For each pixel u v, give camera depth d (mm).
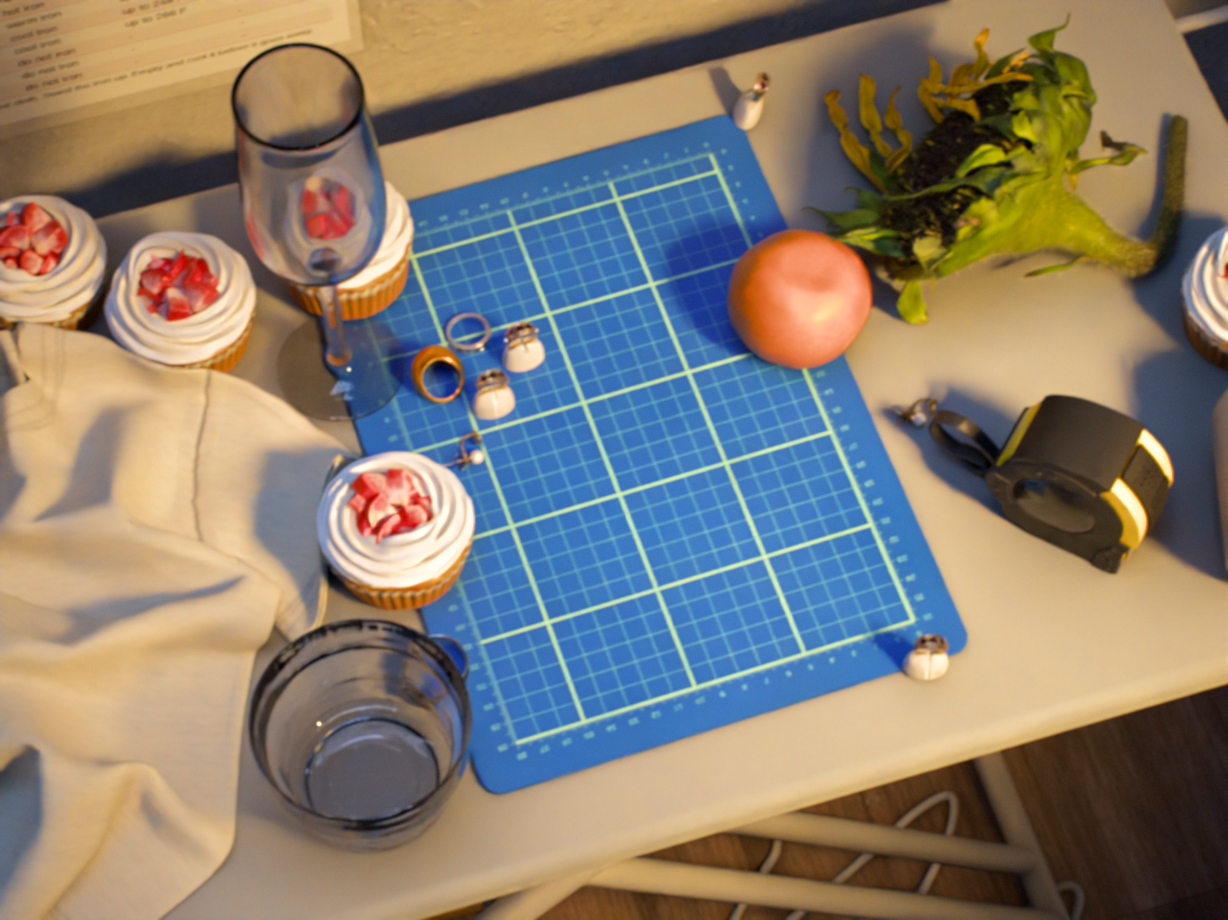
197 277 1296
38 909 1194
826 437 1309
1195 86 1400
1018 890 2172
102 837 1208
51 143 1417
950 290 1348
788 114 1395
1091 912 2164
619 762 1239
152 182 1470
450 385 1323
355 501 1240
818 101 1398
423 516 1240
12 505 1267
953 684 1254
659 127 1392
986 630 1266
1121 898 2169
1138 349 1332
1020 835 2164
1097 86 1401
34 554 1275
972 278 1351
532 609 1270
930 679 1253
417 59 1447
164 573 1264
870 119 1385
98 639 1228
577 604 1271
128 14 1341
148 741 1242
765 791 1233
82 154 1432
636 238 1359
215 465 1305
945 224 1271
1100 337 1335
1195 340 1322
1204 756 2222
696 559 1281
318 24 1390
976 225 1259
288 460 1306
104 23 1341
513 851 1220
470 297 1345
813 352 1293
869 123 1383
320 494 1263
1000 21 1419
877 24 1420
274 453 1308
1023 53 1410
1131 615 1269
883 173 1370
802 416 1314
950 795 2201
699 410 1316
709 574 1277
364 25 1410
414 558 1231
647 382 1323
